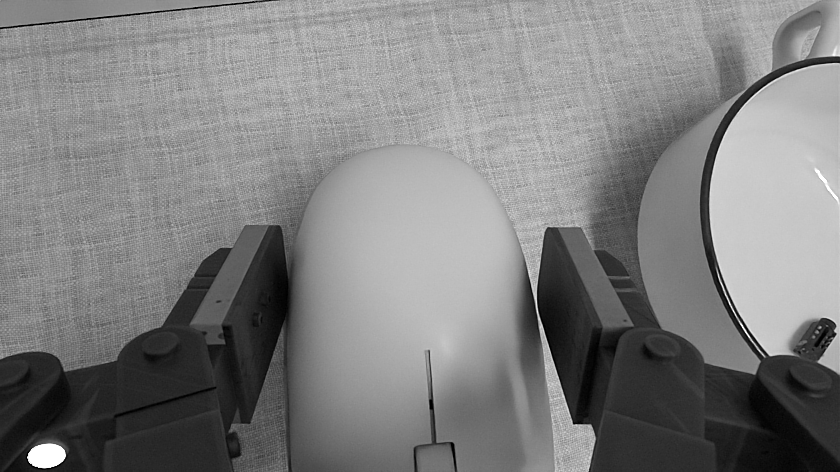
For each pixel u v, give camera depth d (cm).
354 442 10.5
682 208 15.5
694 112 20.9
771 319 18.8
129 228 17.1
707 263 14.4
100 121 17.6
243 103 18.4
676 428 7.1
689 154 16.1
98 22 18.3
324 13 19.5
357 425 10.5
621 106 20.5
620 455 6.2
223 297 9.6
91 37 18.1
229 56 18.7
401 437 10.5
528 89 20.0
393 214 11.5
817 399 7.6
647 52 21.1
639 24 21.3
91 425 7.8
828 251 19.7
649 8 21.5
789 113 18.9
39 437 7.6
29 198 16.9
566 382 10.6
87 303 16.5
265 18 19.1
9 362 7.8
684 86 21.0
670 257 15.9
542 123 19.9
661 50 21.2
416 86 19.4
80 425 7.8
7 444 7.0
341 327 10.9
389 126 19.0
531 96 20.0
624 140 20.2
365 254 11.2
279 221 17.8
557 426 17.8
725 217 19.4
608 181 19.8
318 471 10.8
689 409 7.4
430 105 19.4
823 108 18.6
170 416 7.2
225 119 18.2
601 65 20.7
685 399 7.6
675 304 16.1
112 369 8.7
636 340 8.6
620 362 8.2
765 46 21.9
